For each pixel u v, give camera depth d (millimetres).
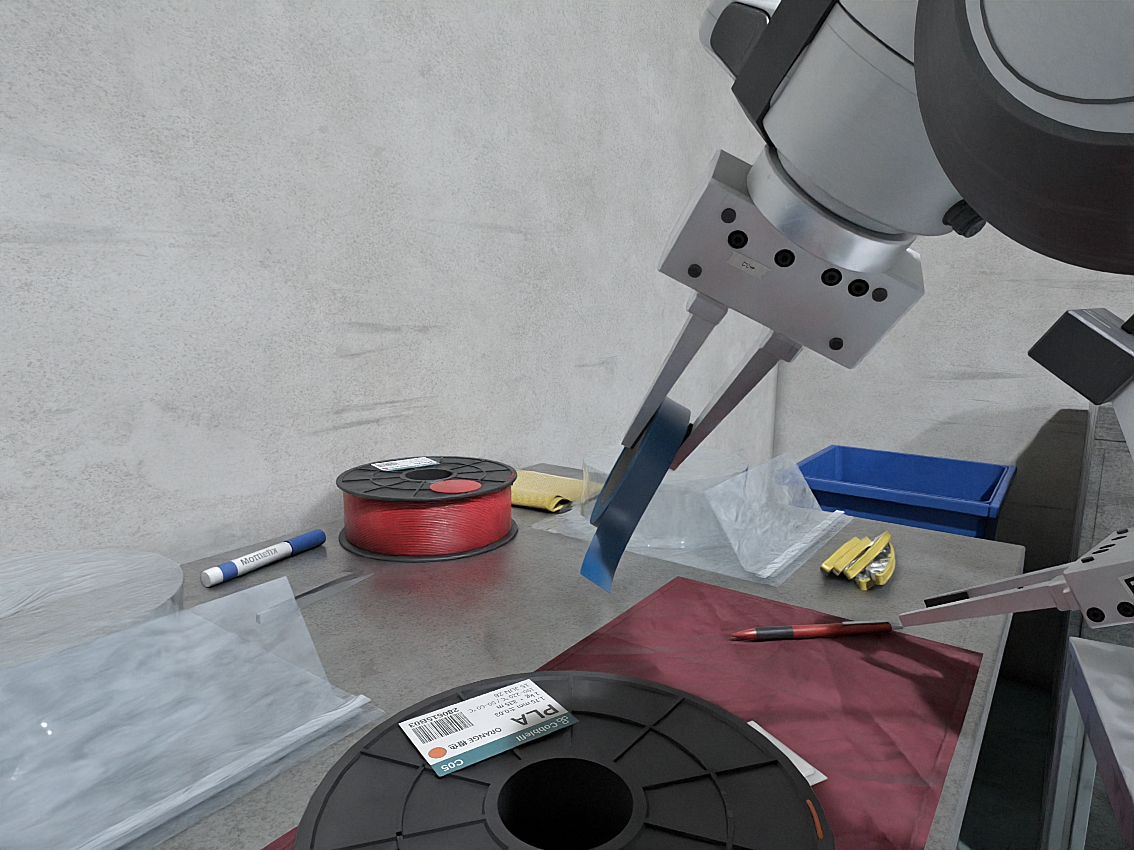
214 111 721
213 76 716
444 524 721
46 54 603
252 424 790
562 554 743
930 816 365
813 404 2096
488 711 335
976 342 1831
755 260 300
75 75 621
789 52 250
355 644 544
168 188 693
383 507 716
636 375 1465
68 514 652
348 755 303
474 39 1000
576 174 1226
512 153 1088
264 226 777
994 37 120
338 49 827
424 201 957
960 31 126
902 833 353
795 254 293
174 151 694
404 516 714
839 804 373
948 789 387
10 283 599
